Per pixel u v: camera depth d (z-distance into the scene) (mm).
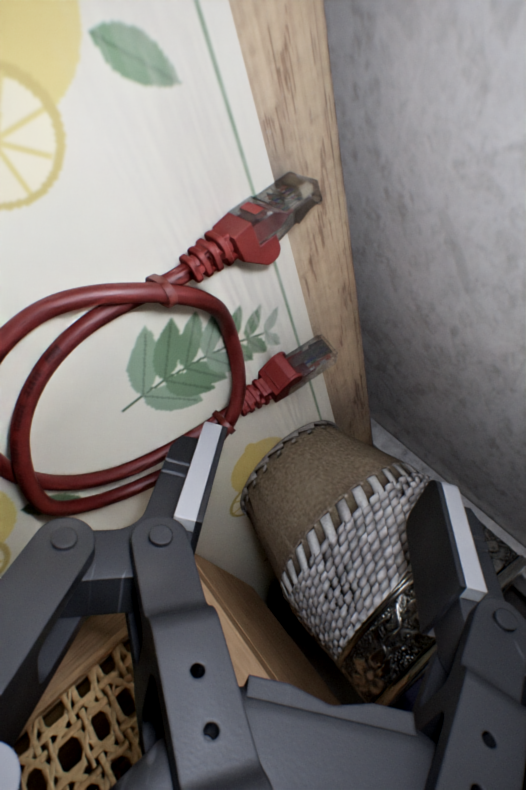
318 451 224
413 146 146
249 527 270
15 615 87
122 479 171
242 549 282
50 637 104
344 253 180
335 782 79
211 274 132
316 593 195
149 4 96
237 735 76
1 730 83
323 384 226
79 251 118
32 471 137
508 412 197
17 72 90
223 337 161
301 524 206
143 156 113
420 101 134
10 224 105
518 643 106
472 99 121
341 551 191
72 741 263
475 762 81
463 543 126
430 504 143
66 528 101
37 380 126
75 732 206
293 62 123
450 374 214
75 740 265
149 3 96
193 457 129
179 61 106
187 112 113
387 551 185
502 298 158
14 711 86
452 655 115
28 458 134
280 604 340
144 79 104
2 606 88
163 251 132
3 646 83
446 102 128
